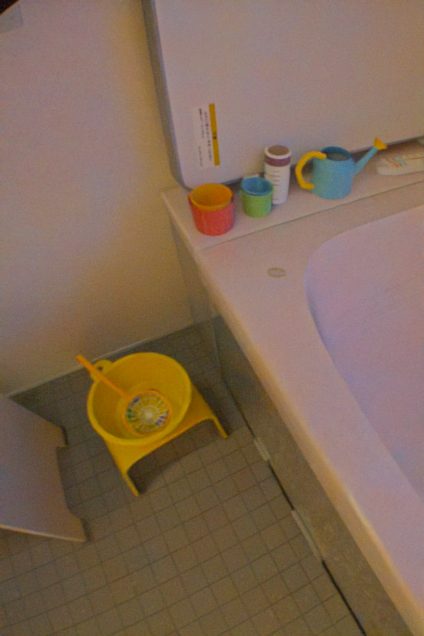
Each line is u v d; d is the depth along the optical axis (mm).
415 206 737
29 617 657
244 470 872
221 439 912
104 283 827
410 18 595
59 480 759
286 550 779
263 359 517
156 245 821
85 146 583
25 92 474
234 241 647
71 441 882
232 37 499
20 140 521
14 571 705
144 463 866
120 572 730
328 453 444
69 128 548
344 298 729
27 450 687
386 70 661
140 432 694
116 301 887
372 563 427
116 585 715
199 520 803
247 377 701
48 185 600
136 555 752
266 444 805
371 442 455
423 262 800
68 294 798
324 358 521
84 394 955
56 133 543
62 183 610
